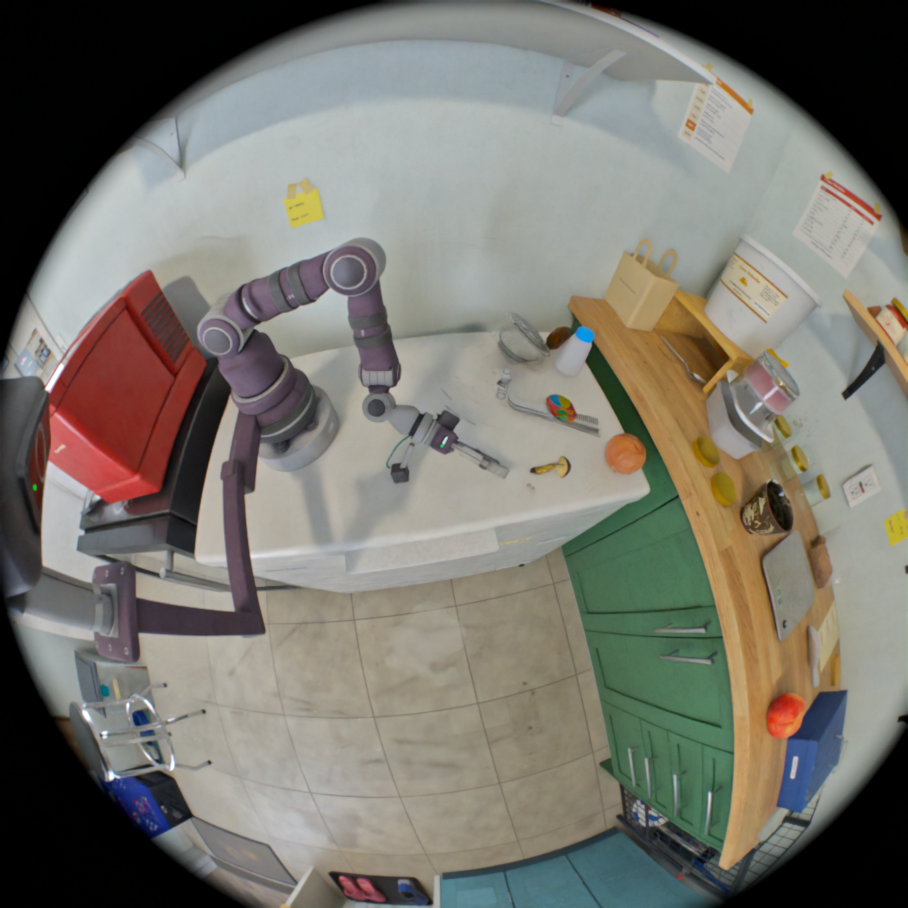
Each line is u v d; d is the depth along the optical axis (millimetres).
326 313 581
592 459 498
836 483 371
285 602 1025
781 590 329
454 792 726
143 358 249
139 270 201
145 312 220
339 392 508
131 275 192
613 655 790
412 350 579
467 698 953
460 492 443
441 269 560
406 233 455
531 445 496
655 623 585
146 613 81
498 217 457
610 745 745
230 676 797
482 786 752
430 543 421
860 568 270
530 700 966
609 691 791
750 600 338
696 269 583
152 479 298
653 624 592
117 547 262
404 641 1036
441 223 451
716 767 276
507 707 946
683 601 502
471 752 835
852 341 234
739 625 318
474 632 1085
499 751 845
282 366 328
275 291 206
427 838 564
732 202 330
